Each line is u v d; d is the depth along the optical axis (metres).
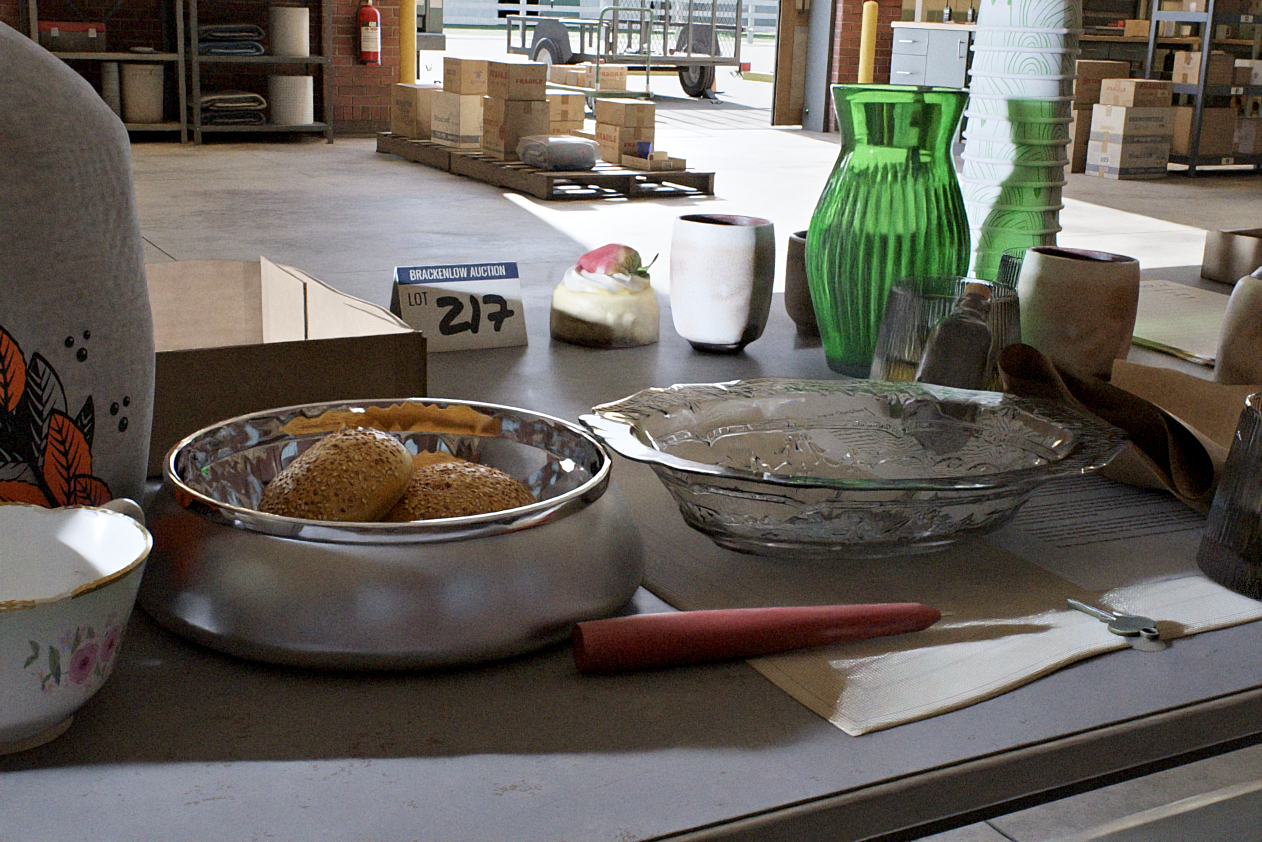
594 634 0.553
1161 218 8.035
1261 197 9.210
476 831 0.452
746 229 1.051
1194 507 0.732
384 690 0.541
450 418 0.715
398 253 6.050
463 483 0.630
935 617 0.600
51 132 0.564
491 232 6.684
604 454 0.640
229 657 0.563
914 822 0.498
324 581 0.544
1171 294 1.364
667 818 0.463
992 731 0.527
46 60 0.587
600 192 8.241
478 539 0.559
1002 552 0.703
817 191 8.661
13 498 0.561
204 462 0.653
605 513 0.608
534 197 7.928
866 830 0.489
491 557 0.558
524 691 0.544
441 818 0.458
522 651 0.563
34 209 0.552
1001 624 0.619
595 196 7.956
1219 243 1.465
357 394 0.806
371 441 0.617
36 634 0.459
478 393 0.953
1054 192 1.146
